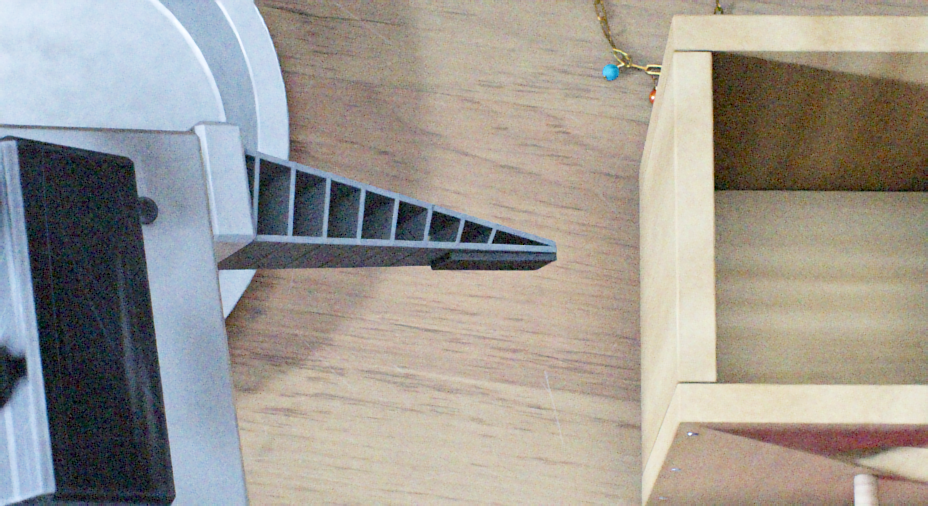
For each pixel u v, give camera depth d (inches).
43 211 16.95
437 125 36.77
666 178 30.94
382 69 36.99
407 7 37.24
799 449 30.55
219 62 36.59
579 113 36.80
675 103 29.80
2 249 16.80
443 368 35.84
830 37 30.00
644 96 36.86
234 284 34.92
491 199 36.47
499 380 35.79
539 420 35.64
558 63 37.00
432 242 23.65
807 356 35.20
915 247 35.59
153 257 21.12
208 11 36.35
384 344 35.94
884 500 34.43
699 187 29.53
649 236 34.08
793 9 37.18
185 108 36.82
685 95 29.82
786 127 32.97
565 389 35.75
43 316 16.68
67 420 16.60
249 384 35.80
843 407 28.85
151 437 17.19
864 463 31.50
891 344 35.24
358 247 23.20
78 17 37.19
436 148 36.68
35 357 16.55
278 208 22.94
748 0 37.23
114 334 17.18
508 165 36.60
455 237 23.87
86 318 17.00
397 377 35.81
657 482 33.10
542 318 36.02
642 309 35.50
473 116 36.80
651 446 33.38
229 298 34.86
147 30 37.13
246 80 35.89
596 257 36.24
